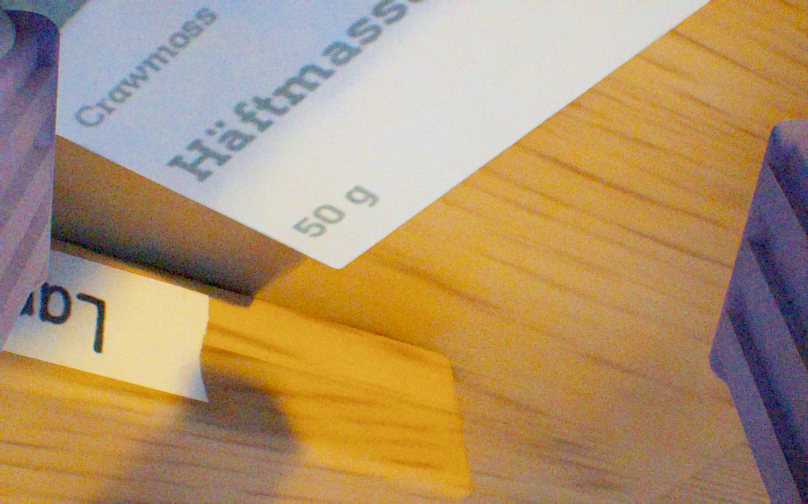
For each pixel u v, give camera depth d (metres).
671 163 0.171
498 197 0.171
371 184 0.141
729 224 0.181
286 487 0.171
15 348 0.150
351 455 0.170
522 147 0.165
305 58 0.128
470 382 0.200
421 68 0.130
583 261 0.183
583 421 0.212
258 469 0.167
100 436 0.158
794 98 0.165
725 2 0.152
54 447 0.158
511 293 0.186
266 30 0.124
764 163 0.081
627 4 0.128
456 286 0.183
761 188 0.081
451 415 0.183
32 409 0.152
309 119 0.133
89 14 0.121
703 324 0.197
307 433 0.167
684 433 0.219
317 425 0.169
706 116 0.165
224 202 0.140
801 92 0.164
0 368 0.148
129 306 0.162
